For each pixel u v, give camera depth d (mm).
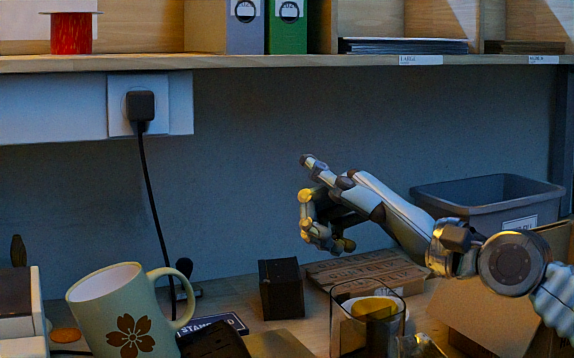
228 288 1055
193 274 1097
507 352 663
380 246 1293
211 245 1111
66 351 774
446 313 776
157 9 1001
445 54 995
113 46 970
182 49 1027
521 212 1125
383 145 1278
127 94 752
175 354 647
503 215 1101
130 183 1033
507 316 693
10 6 886
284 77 1160
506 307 701
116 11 969
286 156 1173
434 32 1148
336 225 687
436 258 569
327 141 1213
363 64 913
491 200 1331
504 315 697
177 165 1072
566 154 1469
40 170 957
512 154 1464
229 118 1113
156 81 784
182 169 1076
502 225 1104
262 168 1151
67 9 930
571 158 1480
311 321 926
